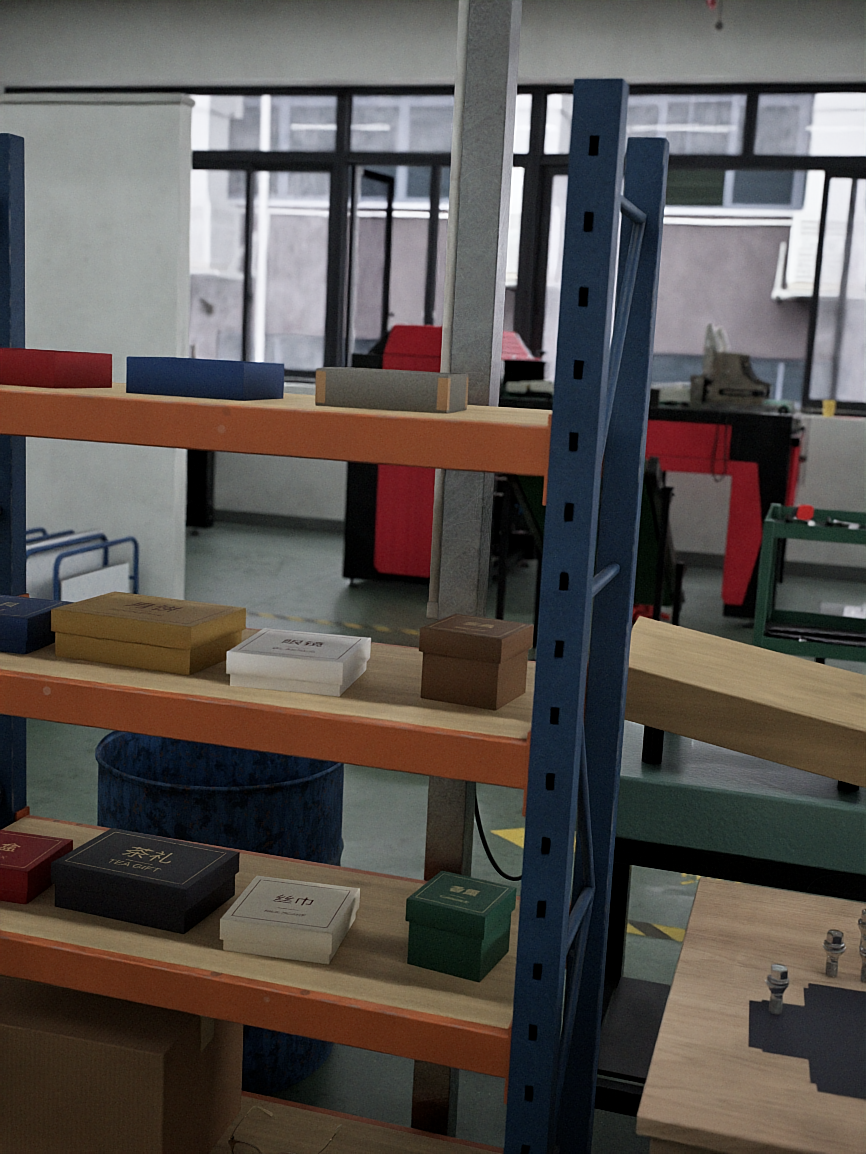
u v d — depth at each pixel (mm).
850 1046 1408
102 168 5265
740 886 1821
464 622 1660
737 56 8075
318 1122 2035
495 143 1816
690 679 2161
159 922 1757
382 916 1833
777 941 1654
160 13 9090
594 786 1831
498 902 1680
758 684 2185
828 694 2191
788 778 2045
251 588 7119
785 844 1958
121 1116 1784
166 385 1640
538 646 1449
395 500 7107
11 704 1659
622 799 2020
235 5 8930
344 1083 2419
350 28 8729
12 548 2044
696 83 8375
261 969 1662
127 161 5230
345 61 8772
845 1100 1305
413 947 1688
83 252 5345
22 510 2059
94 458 5473
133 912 1769
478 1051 1546
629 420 1741
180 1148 1838
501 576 4969
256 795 2255
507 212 1869
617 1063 2172
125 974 1672
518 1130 1545
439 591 1938
